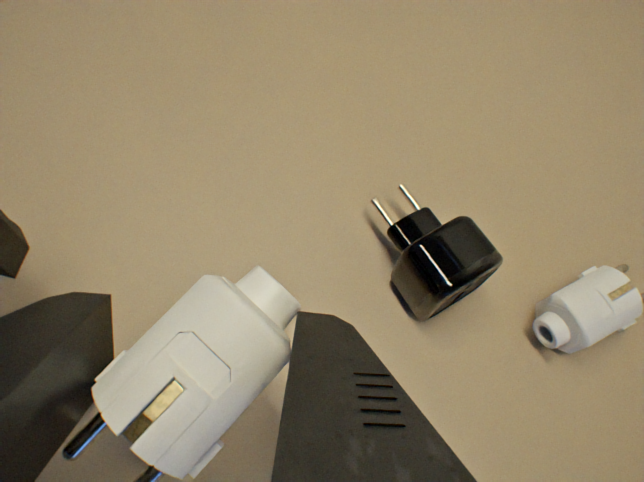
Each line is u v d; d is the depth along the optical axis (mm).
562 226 304
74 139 304
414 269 239
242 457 236
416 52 357
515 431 251
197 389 112
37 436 101
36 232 276
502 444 248
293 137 317
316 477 77
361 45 355
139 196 291
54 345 106
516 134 332
